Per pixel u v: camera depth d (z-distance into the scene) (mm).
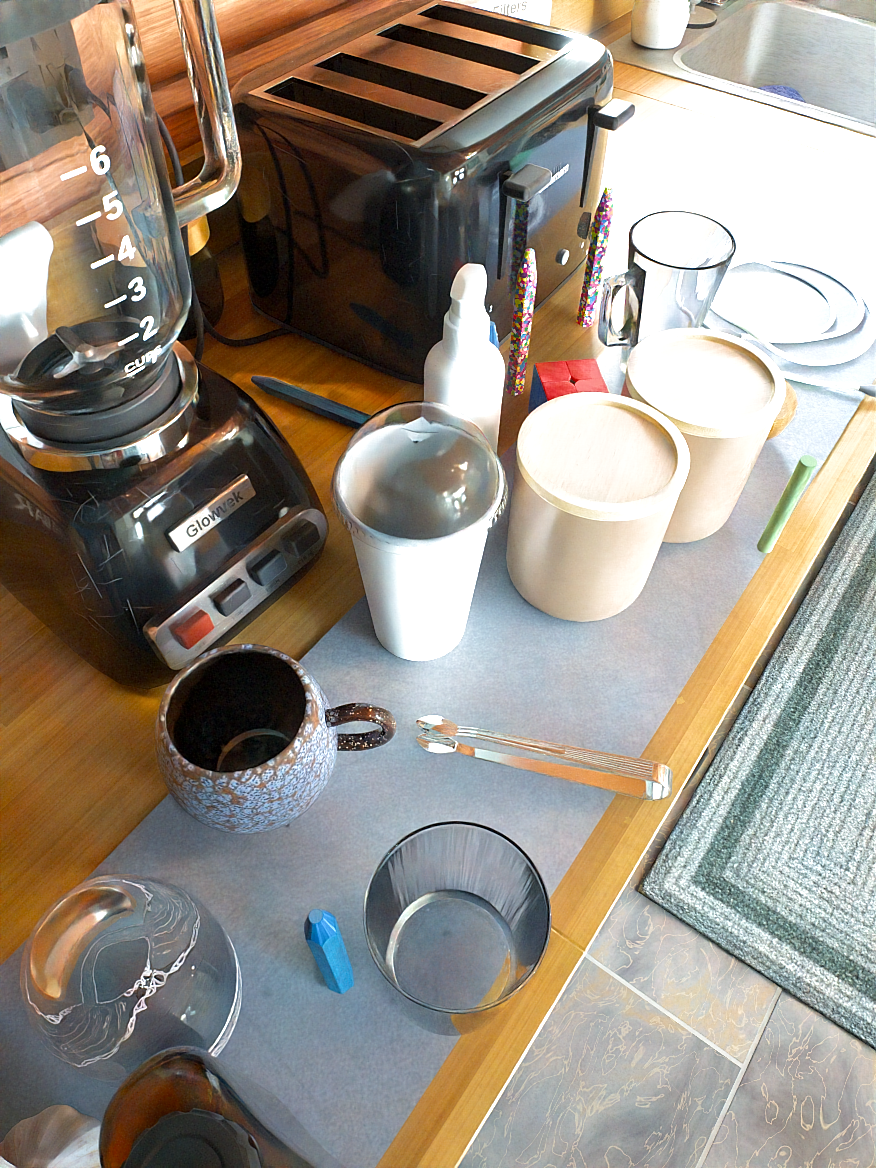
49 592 470
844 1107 1150
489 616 545
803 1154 1115
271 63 632
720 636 540
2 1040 389
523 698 508
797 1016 1223
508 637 535
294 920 426
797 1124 1137
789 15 1272
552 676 518
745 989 1246
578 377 618
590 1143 1123
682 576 568
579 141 656
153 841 451
